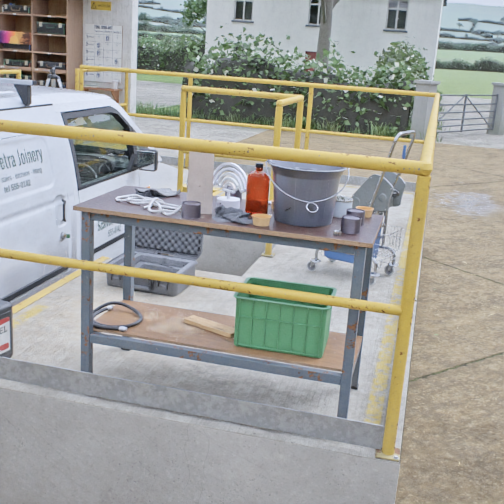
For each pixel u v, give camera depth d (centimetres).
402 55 2125.5
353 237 272.4
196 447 292.0
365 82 2024.6
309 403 313.8
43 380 308.0
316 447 279.4
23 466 315.8
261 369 291.9
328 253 497.0
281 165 298.3
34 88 518.8
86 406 300.2
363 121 1978.3
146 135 268.8
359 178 840.4
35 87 526.5
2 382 313.4
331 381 285.7
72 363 336.3
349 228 276.5
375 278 479.4
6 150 427.4
